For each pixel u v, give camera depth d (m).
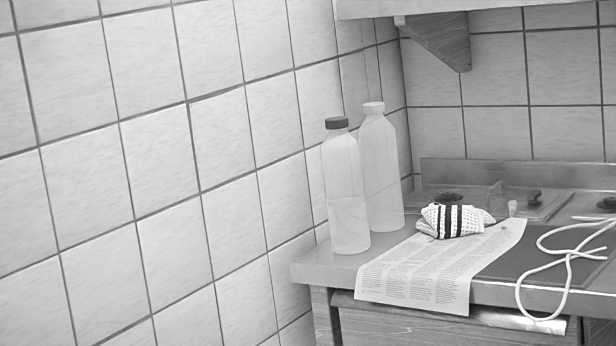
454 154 2.098
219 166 1.614
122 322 1.440
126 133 1.433
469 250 1.641
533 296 1.457
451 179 2.077
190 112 1.552
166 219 1.512
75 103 1.350
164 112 1.499
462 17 1.968
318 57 1.844
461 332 1.576
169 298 1.523
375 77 2.023
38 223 1.304
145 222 1.473
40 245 1.308
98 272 1.397
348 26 1.930
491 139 2.038
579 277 1.457
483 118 2.036
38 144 1.301
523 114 1.983
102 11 1.386
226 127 1.625
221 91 1.614
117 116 1.420
